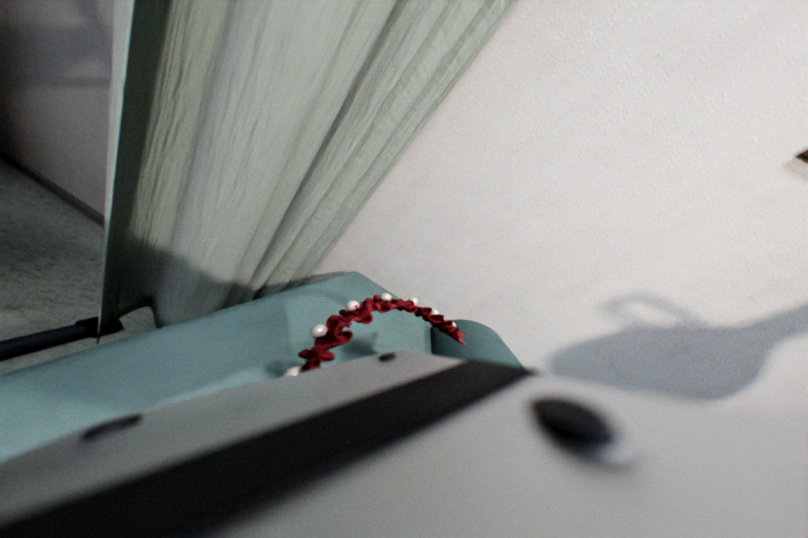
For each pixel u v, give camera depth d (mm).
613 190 326
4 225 552
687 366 385
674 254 333
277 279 392
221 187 167
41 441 74
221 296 265
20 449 70
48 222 631
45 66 556
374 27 156
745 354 354
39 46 538
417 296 491
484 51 311
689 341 370
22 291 449
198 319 150
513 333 457
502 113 330
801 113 253
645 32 264
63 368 92
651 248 339
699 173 294
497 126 338
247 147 153
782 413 370
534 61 300
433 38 207
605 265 365
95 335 434
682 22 253
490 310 453
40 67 562
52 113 613
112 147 128
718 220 306
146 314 546
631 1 258
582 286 387
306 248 358
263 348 156
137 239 216
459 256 430
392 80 196
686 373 390
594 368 435
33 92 603
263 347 157
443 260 443
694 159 291
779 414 372
